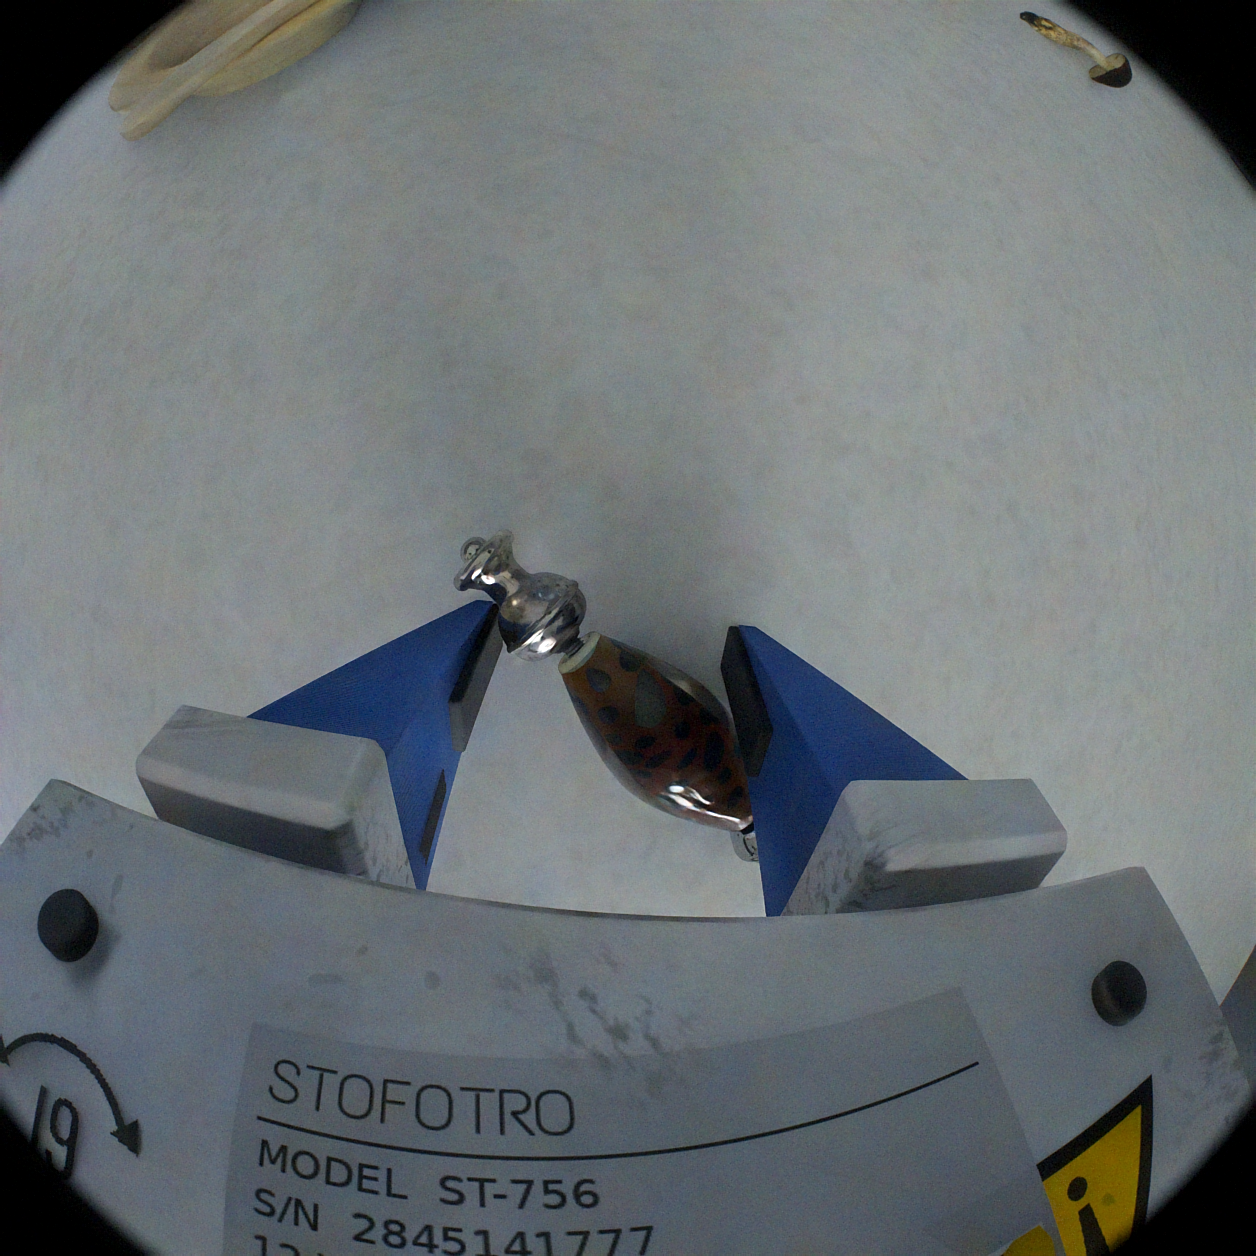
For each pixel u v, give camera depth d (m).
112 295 0.089
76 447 0.095
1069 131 0.102
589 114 0.096
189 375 0.097
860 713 0.075
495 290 0.102
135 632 0.104
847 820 0.050
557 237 0.102
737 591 0.115
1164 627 0.129
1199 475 0.124
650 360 0.107
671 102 0.097
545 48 0.091
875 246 0.107
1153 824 0.141
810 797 0.063
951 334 0.111
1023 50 0.093
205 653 0.107
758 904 0.126
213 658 0.107
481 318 0.103
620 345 0.106
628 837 0.120
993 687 0.124
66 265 0.082
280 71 0.081
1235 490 0.128
